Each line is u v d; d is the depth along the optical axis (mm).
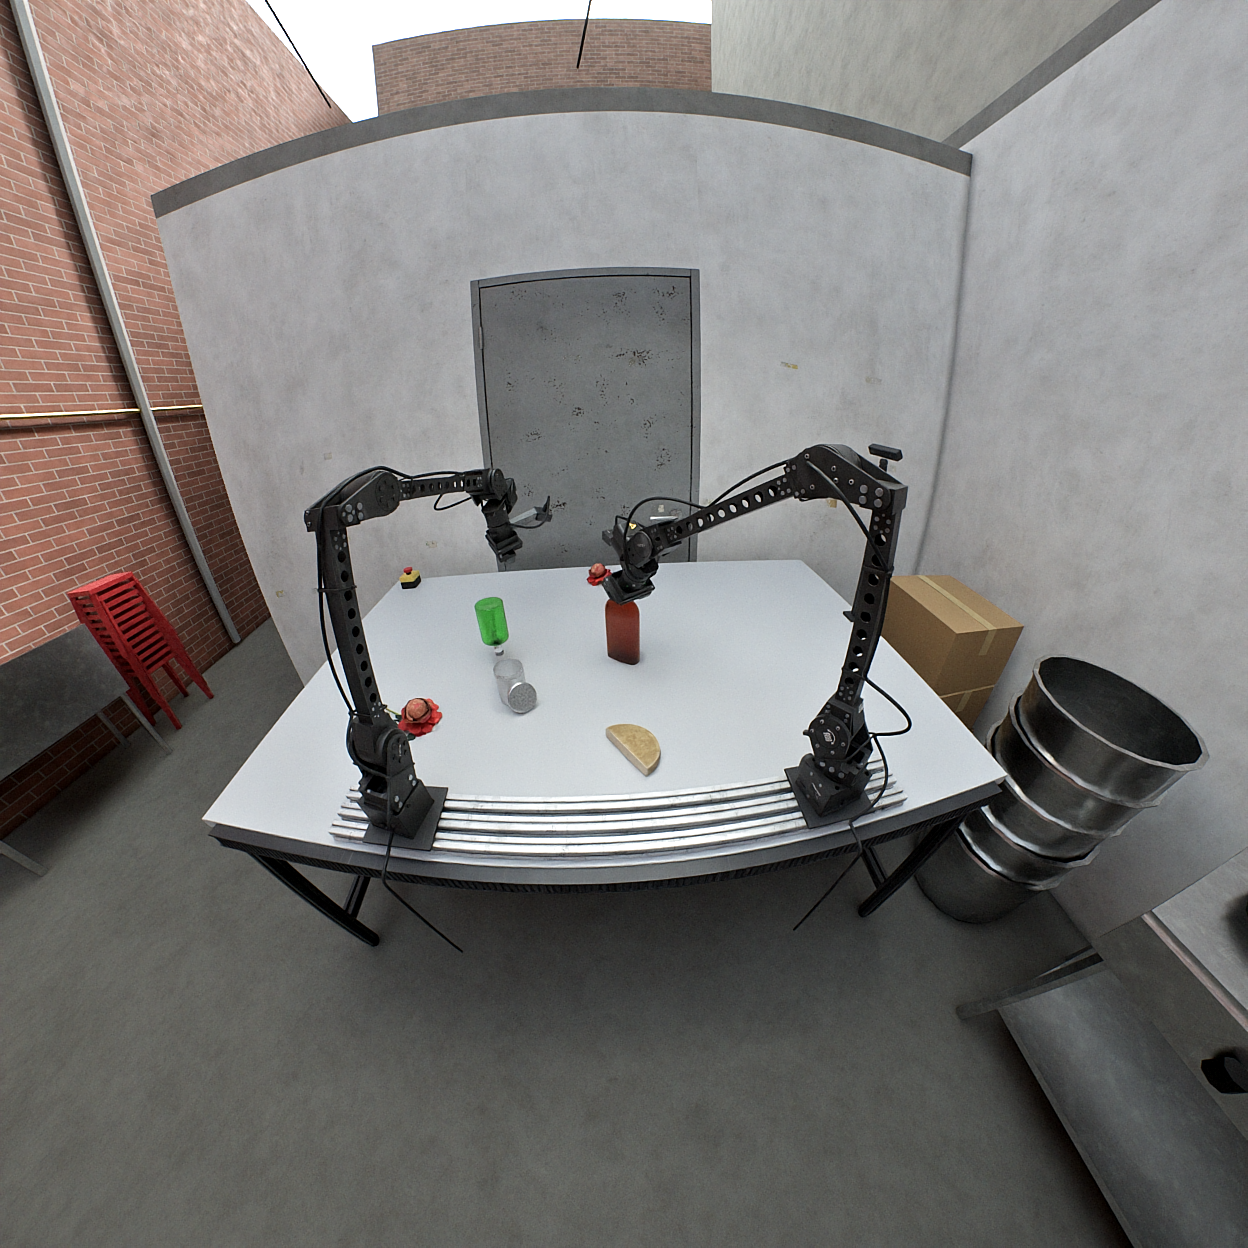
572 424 1492
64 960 602
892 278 1168
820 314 1271
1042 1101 450
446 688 974
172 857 1023
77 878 829
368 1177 429
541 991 886
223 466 1378
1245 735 447
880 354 1341
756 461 1590
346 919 851
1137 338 597
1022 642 1170
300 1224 335
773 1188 441
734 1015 806
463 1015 795
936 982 767
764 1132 538
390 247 1051
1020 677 1175
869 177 960
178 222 825
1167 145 384
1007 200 816
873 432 1519
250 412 1281
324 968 836
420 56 3010
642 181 1007
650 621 1255
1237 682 470
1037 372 935
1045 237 746
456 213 1019
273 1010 690
